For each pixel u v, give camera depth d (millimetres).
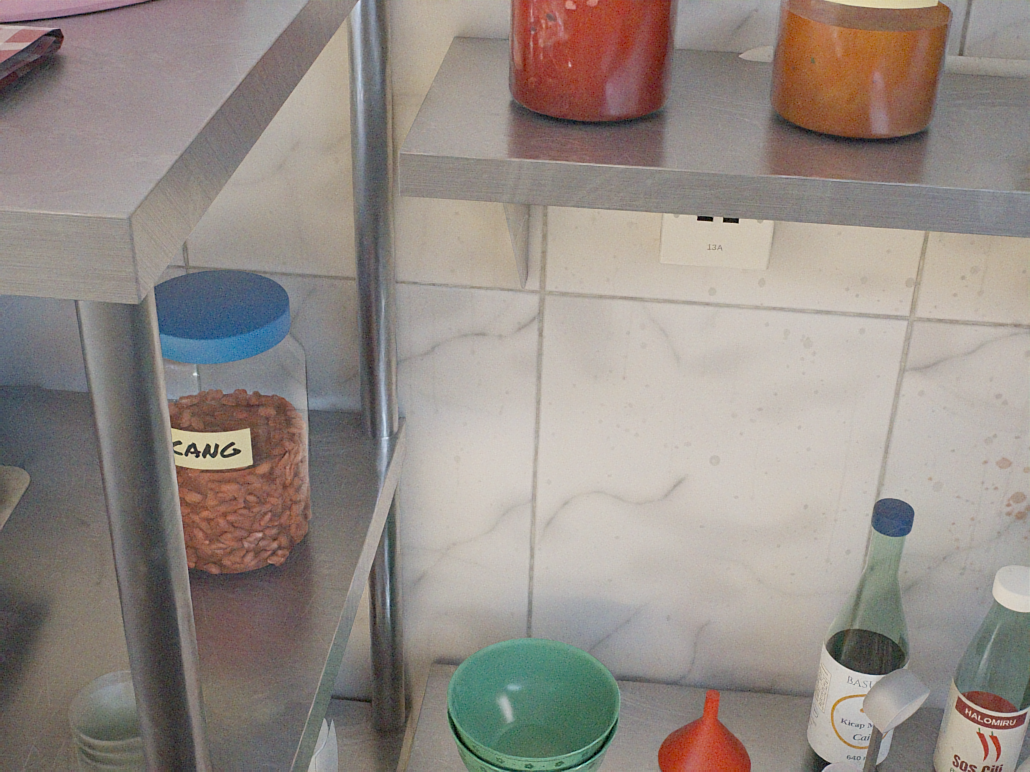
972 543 1266
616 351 1205
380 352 1171
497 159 869
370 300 1147
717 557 1303
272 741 908
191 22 741
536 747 1259
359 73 1050
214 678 956
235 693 945
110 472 604
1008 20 1029
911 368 1183
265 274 1203
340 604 1026
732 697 1357
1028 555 1266
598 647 1373
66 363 1269
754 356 1193
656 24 897
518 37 917
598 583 1333
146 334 576
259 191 1163
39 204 539
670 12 905
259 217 1175
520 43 916
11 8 730
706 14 1051
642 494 1276
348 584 1045
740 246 1103
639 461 1259
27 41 668
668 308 1179
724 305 1173
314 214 1168
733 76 1011
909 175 861
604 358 1209
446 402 1248
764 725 1326
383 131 1077
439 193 885
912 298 1150
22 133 601
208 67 680
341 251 1183
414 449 1277
